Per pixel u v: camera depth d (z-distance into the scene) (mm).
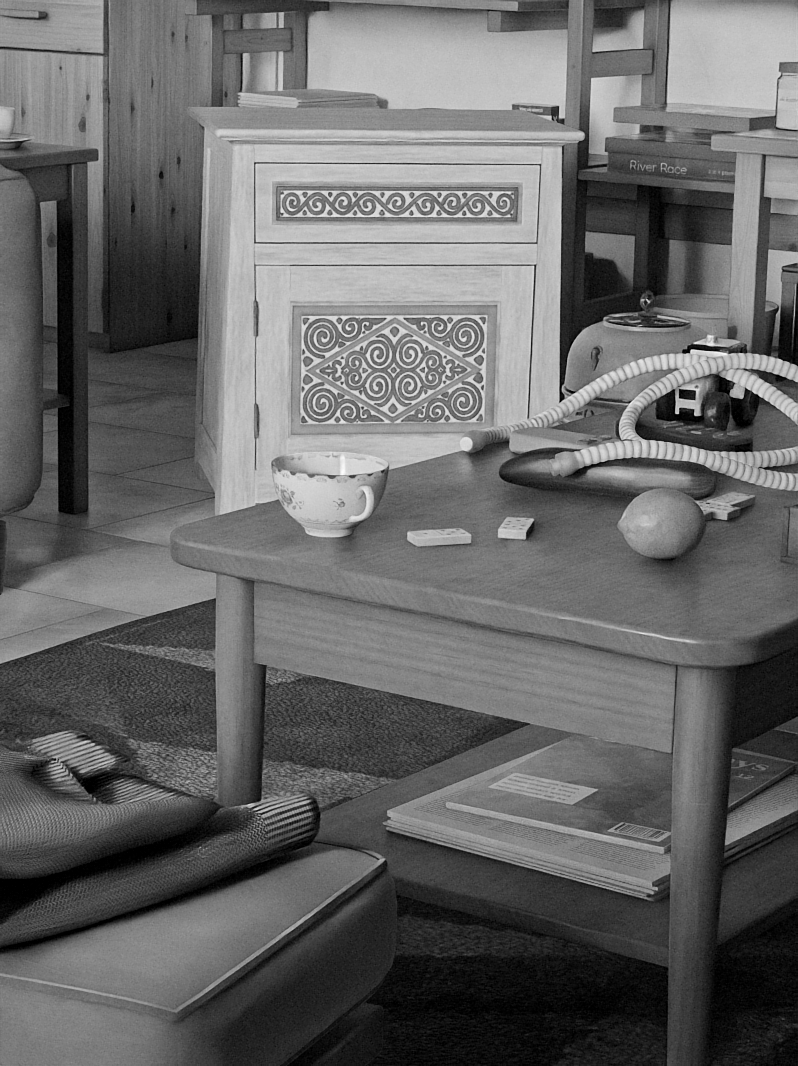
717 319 4621
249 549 2227
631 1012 2390
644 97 5346
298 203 4122
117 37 5606
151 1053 1606
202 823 1750
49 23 5646
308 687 3344
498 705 2163
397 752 3099
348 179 4126
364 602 2161
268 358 4166
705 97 5334
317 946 1745
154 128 5742
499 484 2496
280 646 2280
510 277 4204
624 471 2433
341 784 2984
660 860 2285
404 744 3129
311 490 2239
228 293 4134
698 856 2072
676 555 2214
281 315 4155
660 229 5425
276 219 4122
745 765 2521
